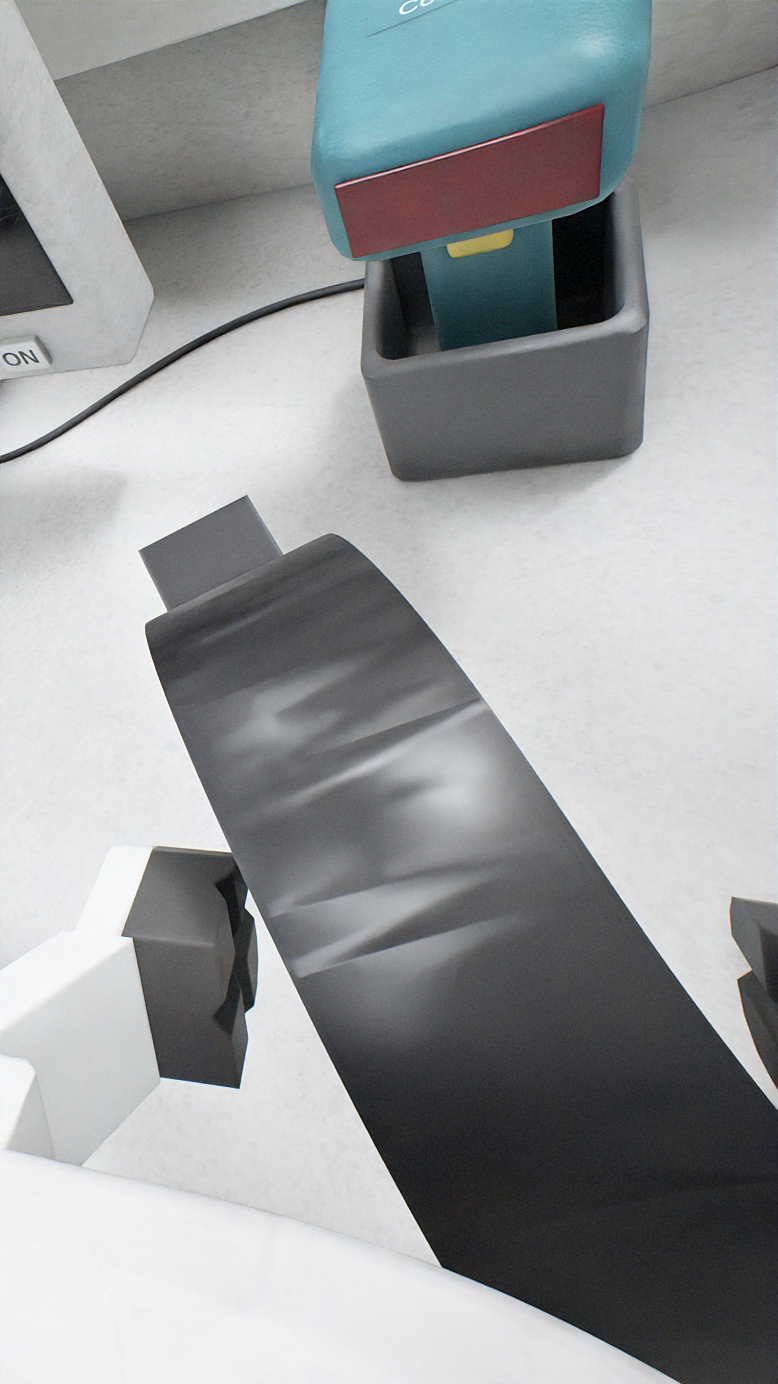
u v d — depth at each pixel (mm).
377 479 393
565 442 343
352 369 429
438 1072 73
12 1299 54
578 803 298
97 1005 90
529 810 74
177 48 468
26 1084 77
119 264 359
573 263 355
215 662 96
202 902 95
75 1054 89
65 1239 56
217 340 481
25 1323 53
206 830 351
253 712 88
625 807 291
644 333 300
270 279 485
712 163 395
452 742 79
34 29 435
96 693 405
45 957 91
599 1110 71
